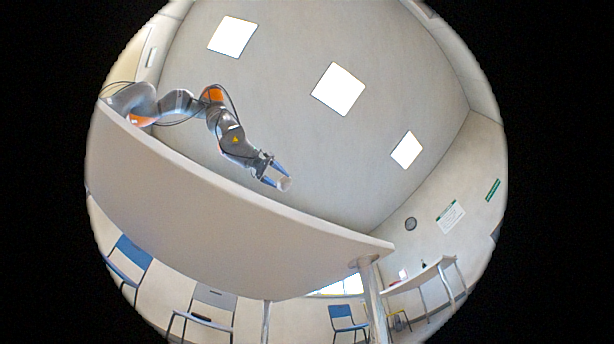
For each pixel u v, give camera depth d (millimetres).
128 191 205
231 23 1215
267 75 1723
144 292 562
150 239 328
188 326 609
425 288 1437
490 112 921
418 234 2255
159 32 777
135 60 733
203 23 1138
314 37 1429
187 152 2294
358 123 2078
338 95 1843
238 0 1000
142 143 148
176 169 174
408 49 1336
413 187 2763
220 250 289
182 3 652
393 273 2283
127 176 181
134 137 141
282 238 250
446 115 1827
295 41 1466
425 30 1015
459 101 1595
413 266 1968
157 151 159
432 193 2328
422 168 2494
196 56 1441
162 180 185
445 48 1005
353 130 2140
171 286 848
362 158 2392
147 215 245
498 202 733
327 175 2569
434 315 817
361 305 1740
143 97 372
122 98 253
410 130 2082
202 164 2434
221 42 1368
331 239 254
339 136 2197
